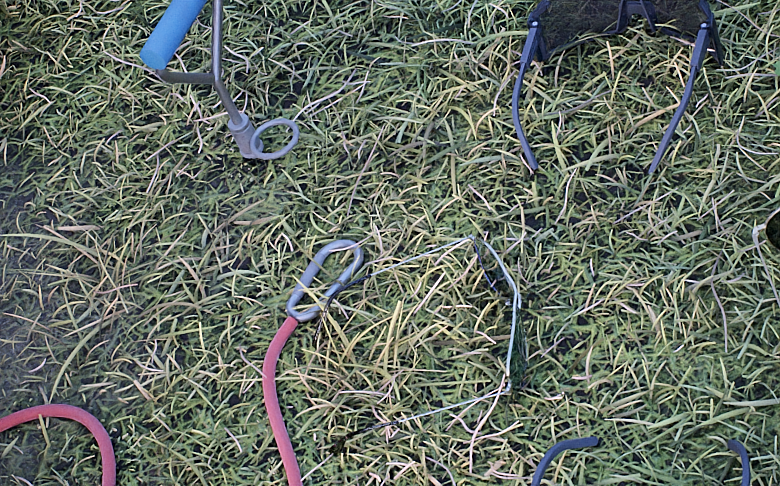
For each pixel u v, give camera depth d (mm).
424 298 1438
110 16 1755
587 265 1412
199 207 1568
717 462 1276
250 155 1575
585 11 1537
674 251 1396
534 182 1470
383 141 1544
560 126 1506
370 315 1428
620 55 1525
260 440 1400
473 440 1325
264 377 1424
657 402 1319
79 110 1686
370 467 1350
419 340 1403
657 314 1354
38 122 1673
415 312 1411
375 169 1536
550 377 1352
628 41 1542
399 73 1597
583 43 1556
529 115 1514
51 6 1779
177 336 1487
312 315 1452
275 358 1435
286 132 1591
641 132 1478
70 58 1722
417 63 1598
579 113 1509
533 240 1442
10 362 1522
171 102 1655
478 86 1542
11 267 1588
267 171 1571
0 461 1461
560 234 1438
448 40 1587
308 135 1571
